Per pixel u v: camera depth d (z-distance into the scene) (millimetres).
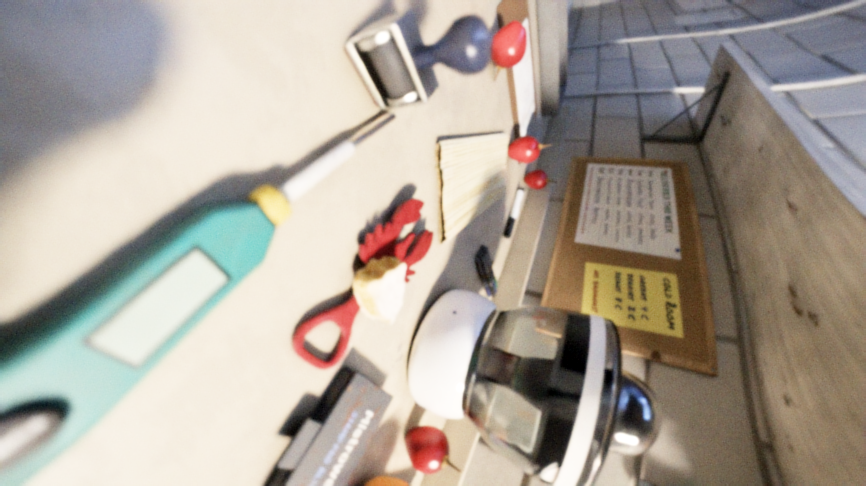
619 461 325
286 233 141
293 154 138
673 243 485
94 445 79
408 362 282
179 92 90
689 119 718
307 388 167
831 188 258
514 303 524
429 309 306
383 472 271
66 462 74
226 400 122
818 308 252
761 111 390
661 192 570
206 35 93
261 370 138
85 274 74
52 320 64
